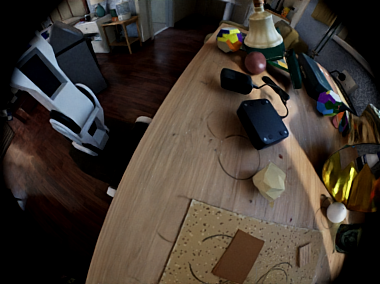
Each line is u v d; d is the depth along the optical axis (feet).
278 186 0.445
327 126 0.868
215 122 0.706
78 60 2.404
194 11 8.616
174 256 0.411
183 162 0.594
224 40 0.929
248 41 0.627
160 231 0.458
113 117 3.432
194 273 0.384
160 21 7.226
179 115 0.701
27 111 2.933
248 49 0.939
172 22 6.637
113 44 4.590
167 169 0.573
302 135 0.759
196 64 0.933
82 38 2.038
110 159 2.385
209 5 7.886
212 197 0.541
